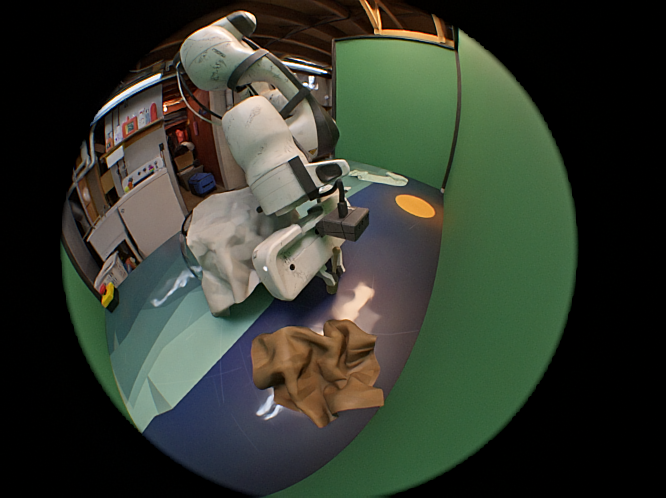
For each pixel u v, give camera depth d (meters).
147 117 0.706
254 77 0.159
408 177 0.815
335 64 0.569
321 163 0.192
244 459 0.068
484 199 0.160
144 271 0.328
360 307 0.292
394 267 0.358
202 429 0.093
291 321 0.273
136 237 0.979
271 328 0.262
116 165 0.692
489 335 0.064
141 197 0.905
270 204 0.200
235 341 0.237
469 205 0.233
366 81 0.582
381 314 0.279
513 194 0.076
